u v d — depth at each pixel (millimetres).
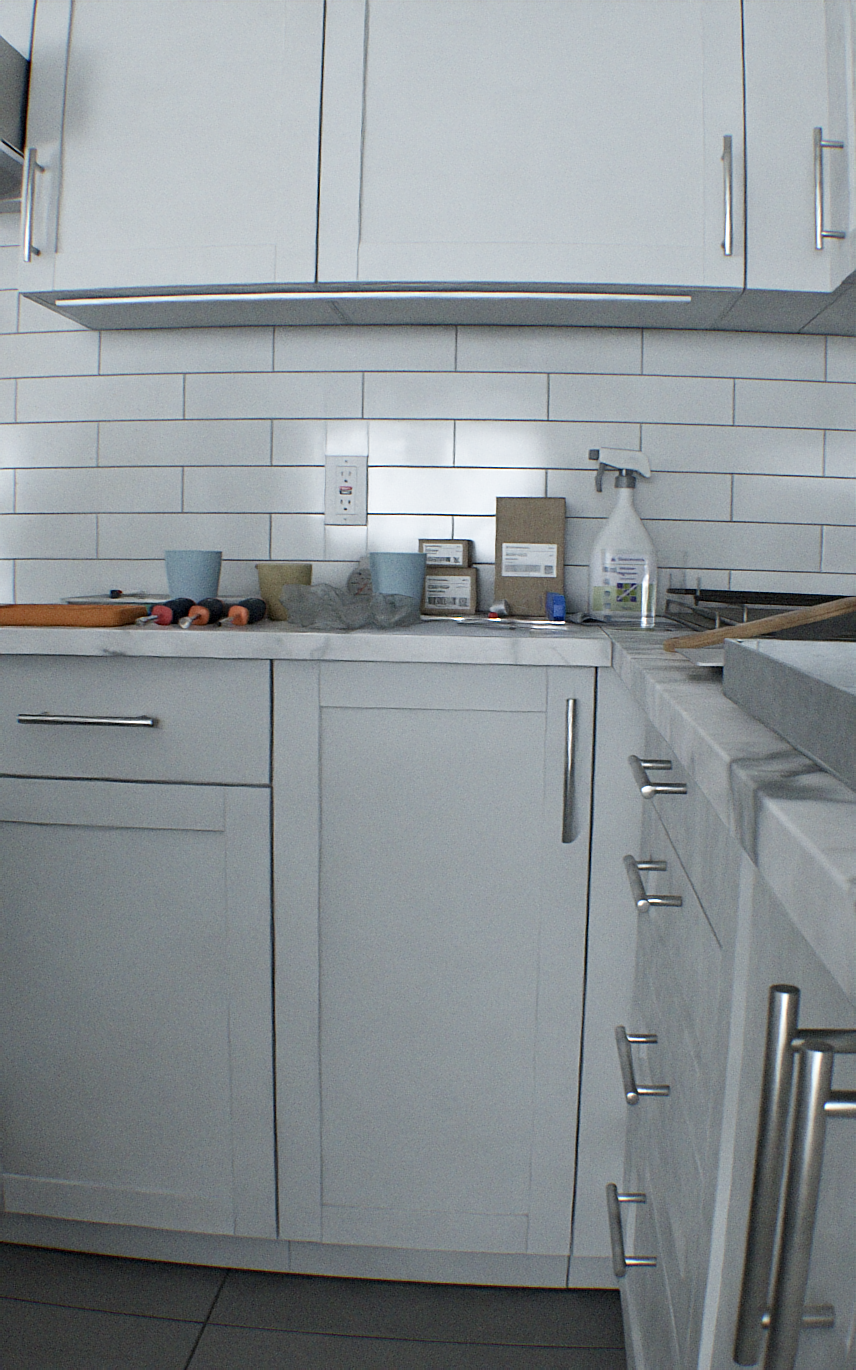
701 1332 838
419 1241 1606
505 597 2016
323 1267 1701
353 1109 1600
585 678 1507
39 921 1601
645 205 1703
